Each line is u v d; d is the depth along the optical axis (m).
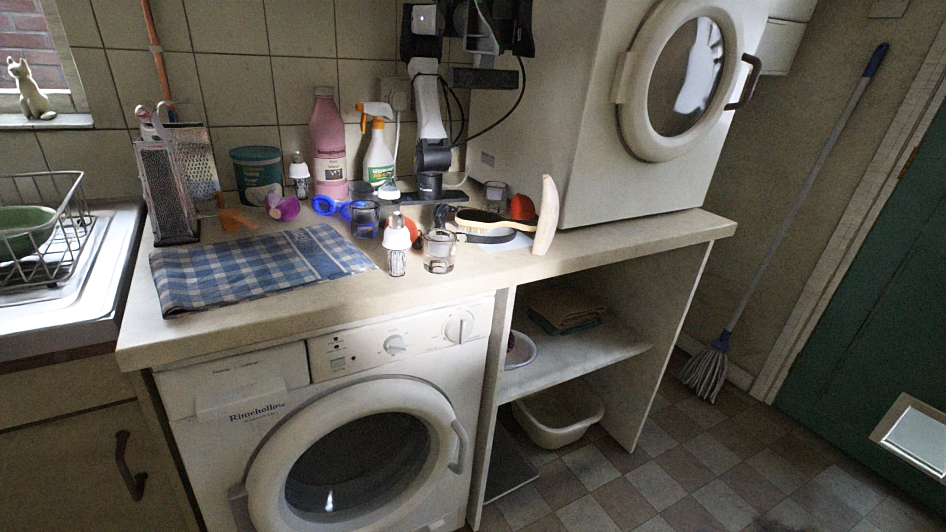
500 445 1.557
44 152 0.888
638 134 0.882
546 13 0.876
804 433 1.694
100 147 0.926
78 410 0.668
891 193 1.379
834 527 1.357
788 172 1.615
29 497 0.719
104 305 0.624
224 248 0.794
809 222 1.583
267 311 0.638
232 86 0.987
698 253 1.194
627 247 0.939
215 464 0.751
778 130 1.621
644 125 0.876
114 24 0.851
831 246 1.526
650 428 1.670
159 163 0.743
